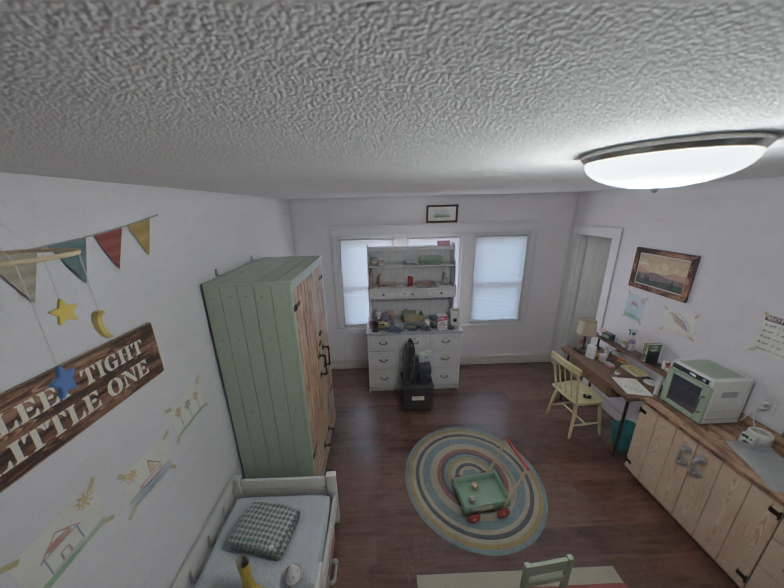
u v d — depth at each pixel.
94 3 0.192
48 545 0.981
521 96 0.378
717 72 0.320
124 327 1.302
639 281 2.941
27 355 0.941
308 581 1.640
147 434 1.410
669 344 2.661
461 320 4.291
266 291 1.860
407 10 0.207
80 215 1.124
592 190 3.380
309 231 3.867
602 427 3.187
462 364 4.523
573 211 3.871
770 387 1.970
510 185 2.139
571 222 3.914
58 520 1.014
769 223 1.951
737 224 2.126
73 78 0.296
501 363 4.529
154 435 1.453
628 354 2.916
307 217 3.812
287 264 2.413
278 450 2.249
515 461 2.791
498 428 3.213
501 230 3.904
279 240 3.367
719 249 2.245
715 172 0.676
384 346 3.670
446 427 3.248
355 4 0.200
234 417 2.147
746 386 2.017
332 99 0.372
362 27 0.226
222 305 1.884
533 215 3.874
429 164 0.970
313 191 2.256
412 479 2.636
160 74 0.293
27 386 0.925
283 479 2.157
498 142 0.655
